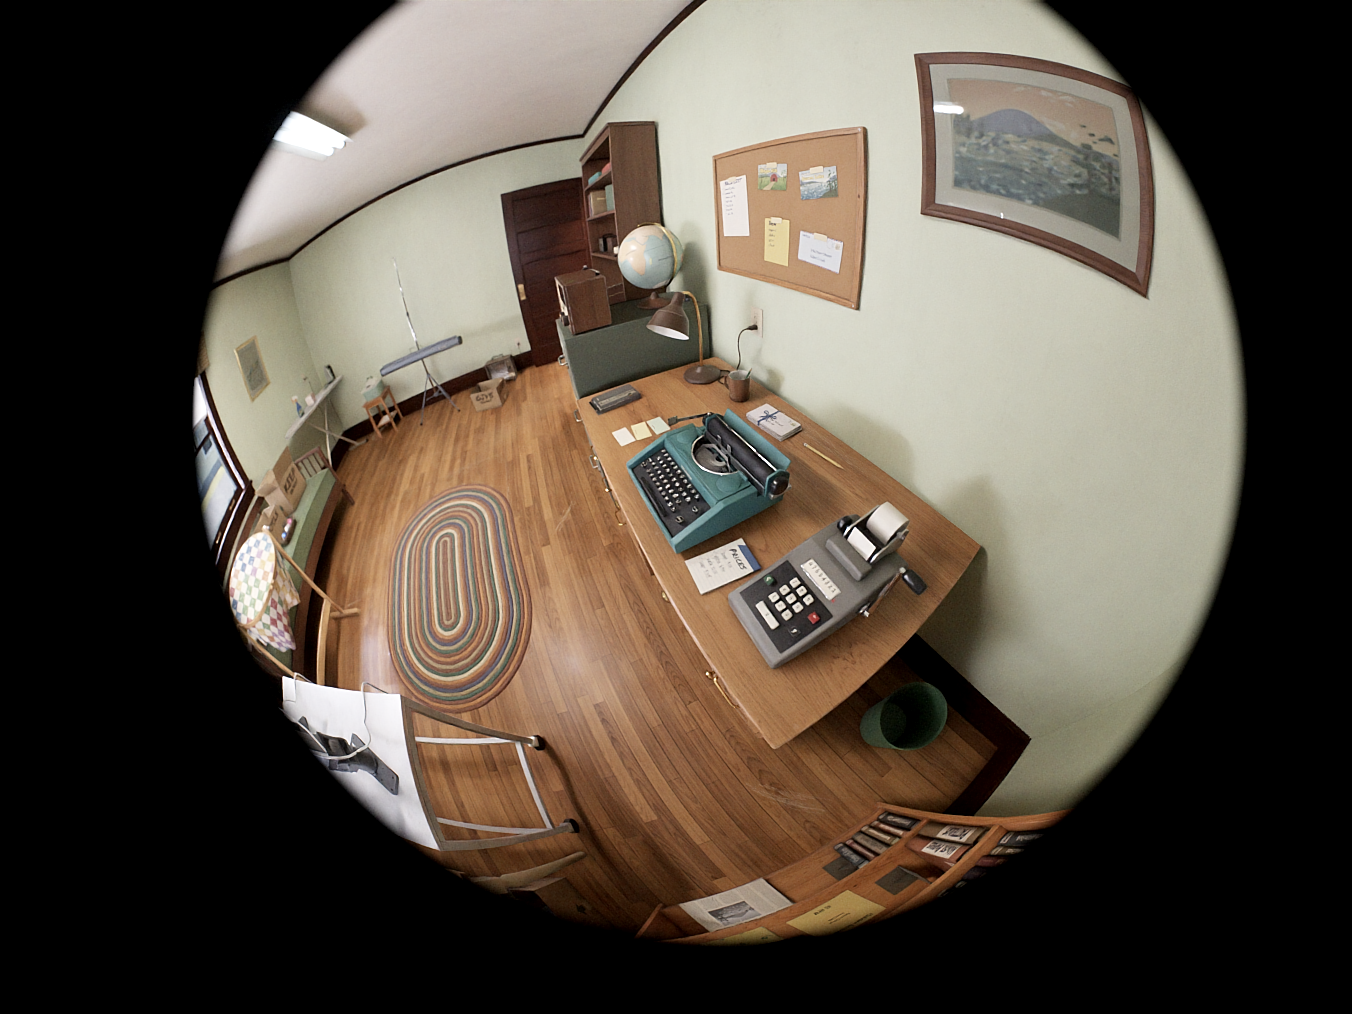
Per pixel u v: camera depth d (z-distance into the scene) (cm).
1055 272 34.4
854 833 36.4
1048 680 39.6
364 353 217.2
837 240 77.5
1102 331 28.9
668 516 75.2
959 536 66.9
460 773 44.1
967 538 65.9
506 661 98.5
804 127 68.0
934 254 57.0
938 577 59.0
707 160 110.4
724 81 80.2
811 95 59.6
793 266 95.8
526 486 192.3
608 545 157.9
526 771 49.6
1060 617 41.2
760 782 65.1
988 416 58.2
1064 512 42.7
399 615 99.7
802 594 51.6
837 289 84.8
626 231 154.0
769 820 50.5
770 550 71.0
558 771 62.0
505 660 98.8
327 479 127.8
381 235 176.8
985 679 63.0
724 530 74.6
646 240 125.0
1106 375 30.2
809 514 78.9
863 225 68.7
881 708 67.2
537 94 127.9
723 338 151.4
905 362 75.1
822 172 70.7
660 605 131.0
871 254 71.7
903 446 83.6
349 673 53.0
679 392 130.2
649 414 118.3
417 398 281.5
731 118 88.2
